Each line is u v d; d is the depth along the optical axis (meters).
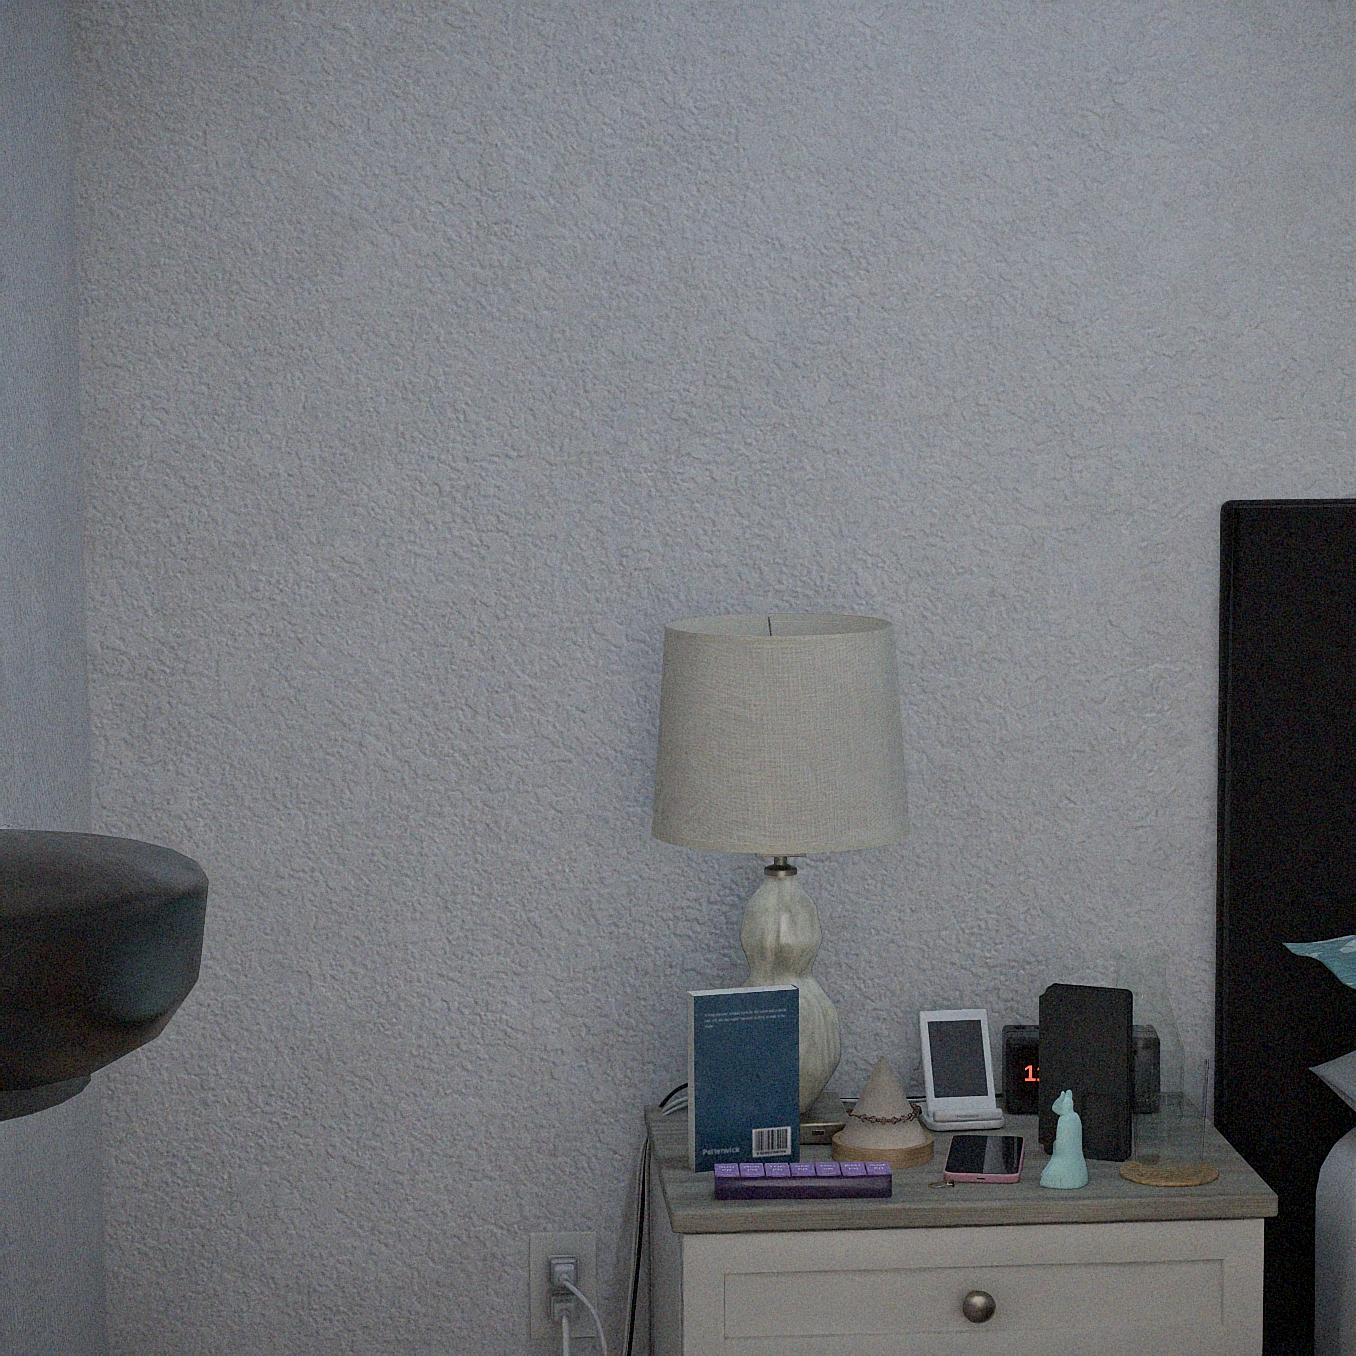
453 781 3.624
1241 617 3.579
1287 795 3.598
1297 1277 3.666
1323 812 3.602
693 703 3.404
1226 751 3.624
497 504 3.593
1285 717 3.590
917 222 3.589
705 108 3.560
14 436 2.989
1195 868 3.689
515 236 3.562
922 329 3.602
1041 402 3.619
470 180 3.553
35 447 3.146
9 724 2.921
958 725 3.653
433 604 3.601
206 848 3.615
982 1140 3.453
